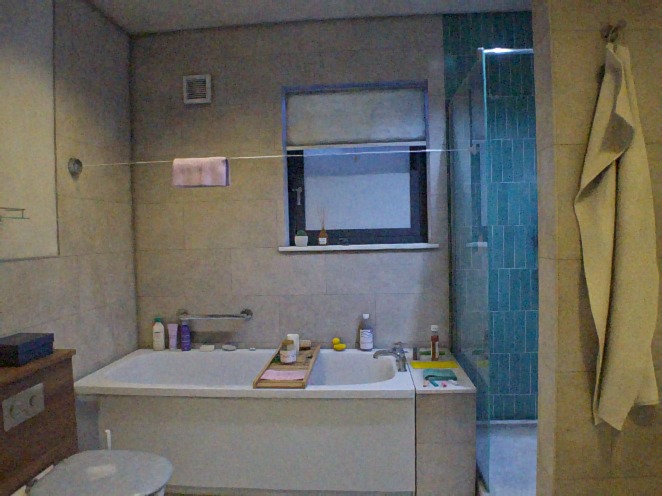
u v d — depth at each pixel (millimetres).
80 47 2377
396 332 2835
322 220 2884
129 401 2212
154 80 2902
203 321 2931
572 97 1170
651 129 1156
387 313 2836
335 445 2138
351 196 3034
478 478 2136
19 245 1942
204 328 2932
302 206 3038
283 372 2348
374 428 2120
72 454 1858
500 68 2730
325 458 2144
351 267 2844
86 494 1431
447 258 2795
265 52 2840
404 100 2809
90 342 2436
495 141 2748
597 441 1195
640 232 1086
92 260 2479
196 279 2925
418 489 2114
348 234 3020
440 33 2751
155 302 2952
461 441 2090
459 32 2742
